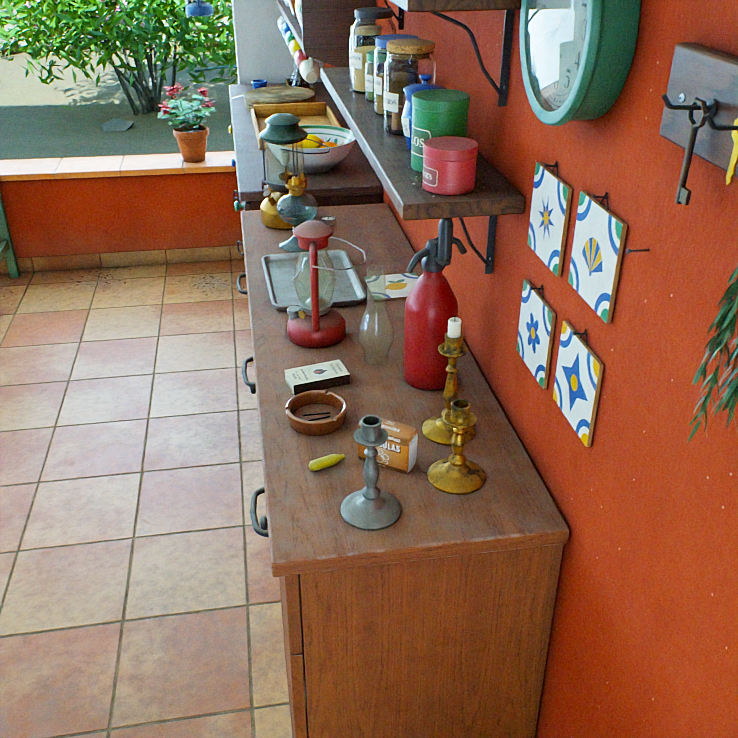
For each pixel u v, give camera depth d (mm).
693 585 896
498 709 1432
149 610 2215
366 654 1310
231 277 4116
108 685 2009
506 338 1468
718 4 768
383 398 1540
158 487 2668
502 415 1490
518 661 1378
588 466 1151
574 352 1144
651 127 904
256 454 2822
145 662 2067
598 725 1198
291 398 1479
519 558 1259
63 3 6246
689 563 900
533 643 1362
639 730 1063
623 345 1012
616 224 986
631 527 1033
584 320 1122
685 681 933
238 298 3901
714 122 752
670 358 902
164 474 2727
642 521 1002
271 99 3359
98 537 2464
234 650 2098
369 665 1324
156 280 4080
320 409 1493
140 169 3993
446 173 1297
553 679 1374
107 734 1896
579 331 1142
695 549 885
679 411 893
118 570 2344
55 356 3416
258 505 2588
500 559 1254
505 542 1217
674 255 877
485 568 1258
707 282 819
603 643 1153
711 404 830
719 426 819
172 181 4062
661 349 920
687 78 790
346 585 1229
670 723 978
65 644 2118
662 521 952
